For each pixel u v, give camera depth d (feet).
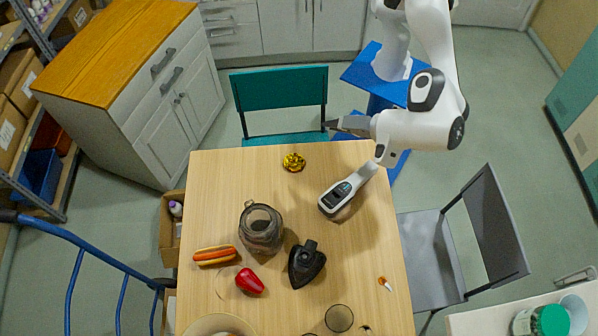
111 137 4.671
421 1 2.204
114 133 4.484
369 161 3.263
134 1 5.242
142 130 4.771
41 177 6.005
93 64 4.354
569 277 4.516
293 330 2.658
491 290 4.954
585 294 1.984
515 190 5.890
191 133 6.225
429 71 2.038
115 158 5.486
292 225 3.151
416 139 2.059
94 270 5.337
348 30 6.776
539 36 8.095
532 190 5.871
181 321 2.703
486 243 3.188
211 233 3.129
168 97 5.164
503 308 2.014
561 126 6.219
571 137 5.923
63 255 5.476
